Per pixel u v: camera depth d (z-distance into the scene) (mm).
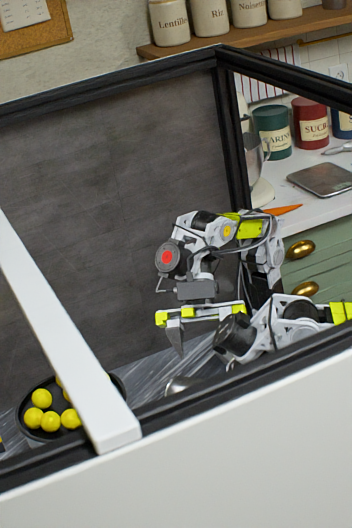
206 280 1311
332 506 693
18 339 1775
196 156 1778
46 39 2241
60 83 2325
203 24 2297
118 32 2329
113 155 1692
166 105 1696
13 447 1707
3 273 829
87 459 560
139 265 1830
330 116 2745
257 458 622
